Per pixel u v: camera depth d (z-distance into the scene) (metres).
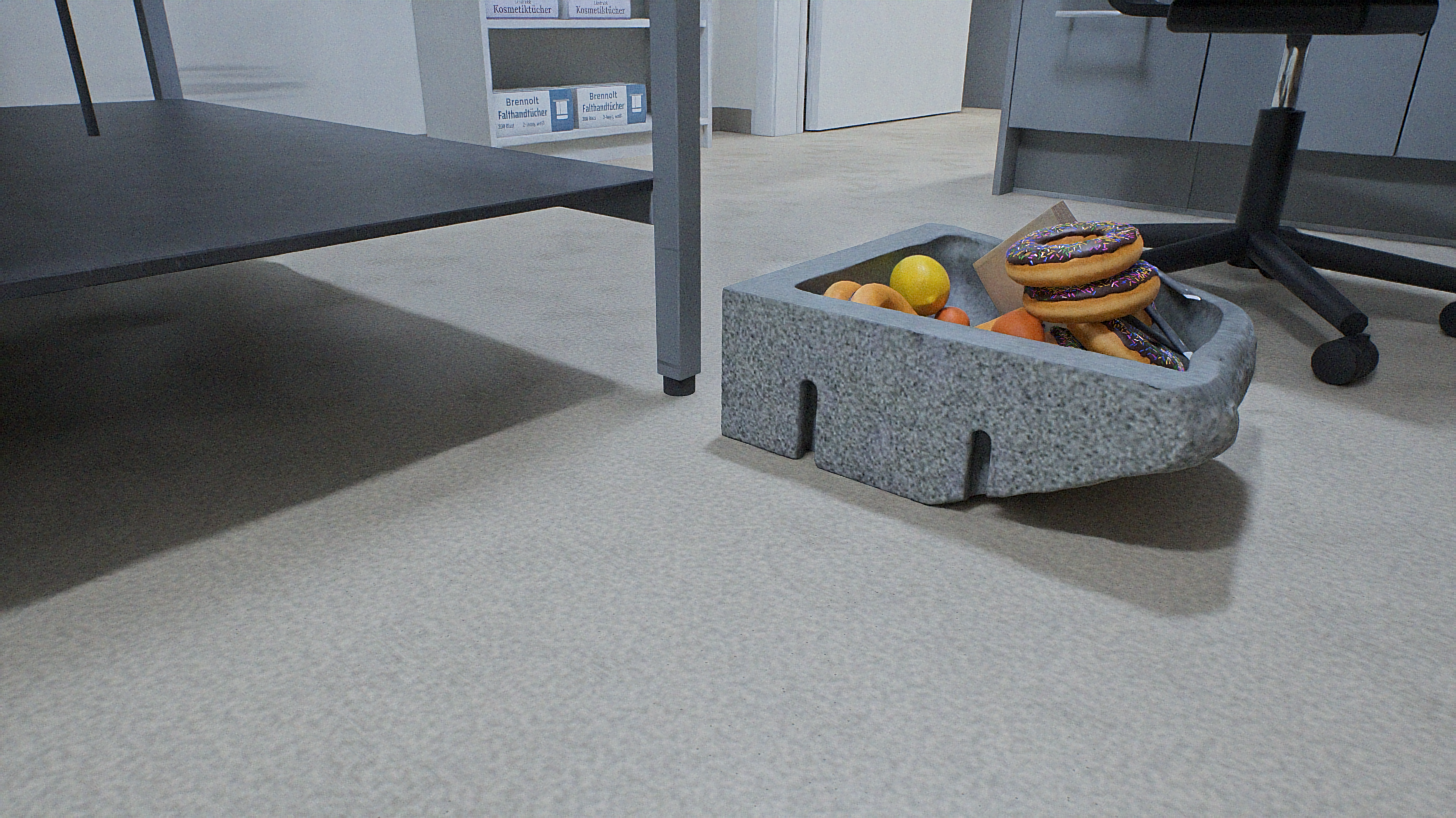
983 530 0.782
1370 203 1.803
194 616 0.665
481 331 1.253
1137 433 0.686
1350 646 0.644
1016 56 2.098
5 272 0.609
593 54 2.853
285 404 1.017
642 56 2.995
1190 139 1.919
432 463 0.888
